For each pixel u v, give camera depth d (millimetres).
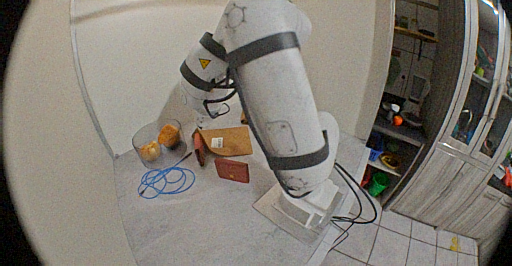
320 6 551
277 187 455
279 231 337
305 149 155
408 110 968
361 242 872
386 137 1403
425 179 734
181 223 336
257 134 166
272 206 394
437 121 652
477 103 505
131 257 197
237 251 287
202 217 363
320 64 685
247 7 117
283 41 122
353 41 534
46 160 77
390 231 874
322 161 159
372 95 570
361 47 522
